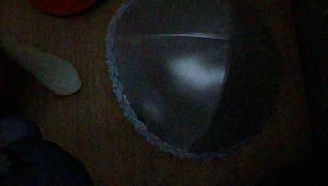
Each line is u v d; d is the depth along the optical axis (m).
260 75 0.505
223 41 0.474
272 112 0.557
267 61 0.512
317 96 0.566
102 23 0.521
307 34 0.581
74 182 0.082
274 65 0.529
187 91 0.471
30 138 0.088
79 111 0.493
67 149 0.481
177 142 0.503
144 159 0.501
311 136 0.565
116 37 0.513
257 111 0.520
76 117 0.491
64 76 0.491
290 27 0.591
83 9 0.492
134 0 0.531
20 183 0.076
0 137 0.278
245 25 0.496
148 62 0.485
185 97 0.473
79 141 0.486
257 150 0.541
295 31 0.592
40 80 0.485
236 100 0.485
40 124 0.479
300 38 0.592
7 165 0.080
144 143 0.505
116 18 0.522
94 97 0.501
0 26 0.489
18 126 0.280
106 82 0.508
